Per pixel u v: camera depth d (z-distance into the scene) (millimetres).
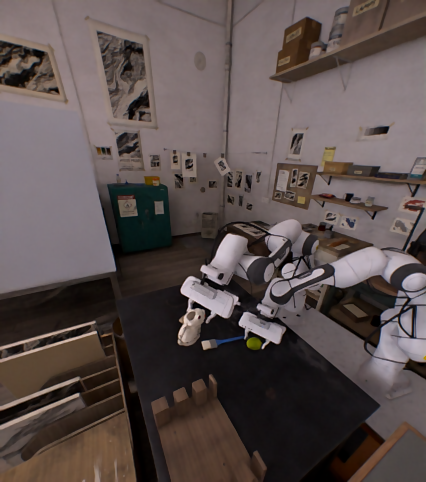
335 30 2120
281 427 700
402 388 1027
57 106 3002
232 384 826
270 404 764
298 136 2891
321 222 2725
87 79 3028
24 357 970
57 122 1253
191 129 3925
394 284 723
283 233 865
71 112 1263
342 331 1366
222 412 721
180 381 830
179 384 819
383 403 975
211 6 3344
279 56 2577
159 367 880
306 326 1397
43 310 2508
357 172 2150
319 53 2214
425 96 1831
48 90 2903
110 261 1749
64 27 2760
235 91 3765
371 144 2204
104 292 2864
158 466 606
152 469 1295
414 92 1880
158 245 4078
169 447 632
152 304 1241
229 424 690
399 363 920
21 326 2279
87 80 3032
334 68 2361
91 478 583
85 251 1621
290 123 2956
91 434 668
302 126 2812
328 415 738
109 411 1037
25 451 901
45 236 1457
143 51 3178
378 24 1781
